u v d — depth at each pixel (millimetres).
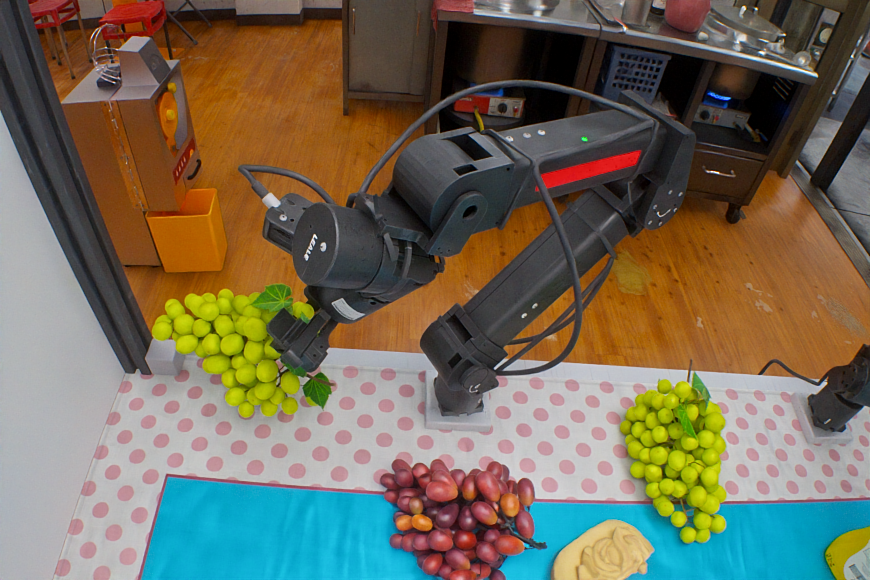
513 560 587
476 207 398
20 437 494
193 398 706
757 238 2235
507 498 556
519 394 727
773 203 2434
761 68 1689
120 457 648
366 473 650
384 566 580
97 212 548
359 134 2583
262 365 570
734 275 2063
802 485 644
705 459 590
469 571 532
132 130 1510
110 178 1647
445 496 546
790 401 731
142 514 604
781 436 693
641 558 531
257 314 595
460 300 1904
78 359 602
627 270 2042
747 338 1849
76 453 605
